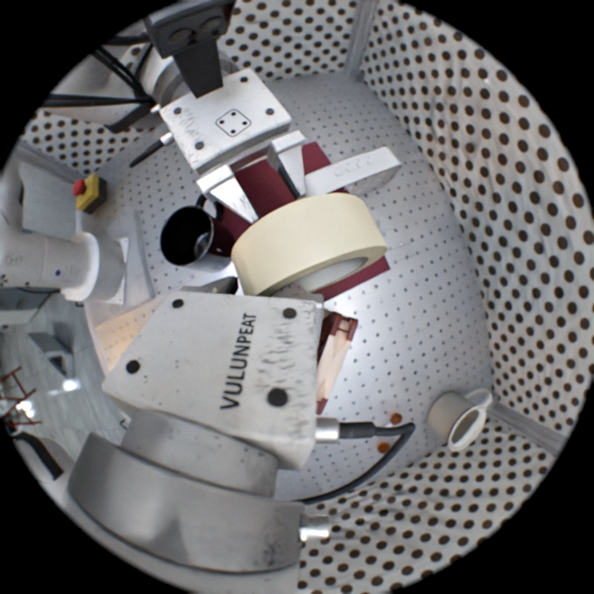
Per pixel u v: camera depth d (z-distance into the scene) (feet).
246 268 0.418
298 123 1.122
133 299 1.065
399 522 0.639
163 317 0.283
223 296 0.332
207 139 0.358
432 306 1.097
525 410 0.686
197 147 0.354
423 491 0.783
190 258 1.049
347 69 1.078
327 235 0.351
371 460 1.089
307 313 0.302
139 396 0.172
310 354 0.239
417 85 0.727
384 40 0.610
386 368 1.097
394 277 1.103
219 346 0.244
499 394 0.983
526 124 0.292
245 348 0.243
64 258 0.623
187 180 1.128
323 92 1.124
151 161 1.136
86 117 0.253
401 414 1.091
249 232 0.396
